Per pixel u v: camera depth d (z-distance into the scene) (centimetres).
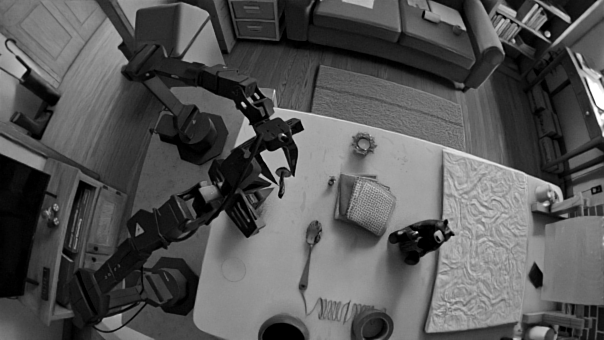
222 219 71.3
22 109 141.8
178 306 69.4
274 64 179.2
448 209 70.8
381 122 164.9
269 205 72.8
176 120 70.0
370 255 68.9
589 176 125.7
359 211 69.2
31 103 151.3
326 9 142.9
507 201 71.7
